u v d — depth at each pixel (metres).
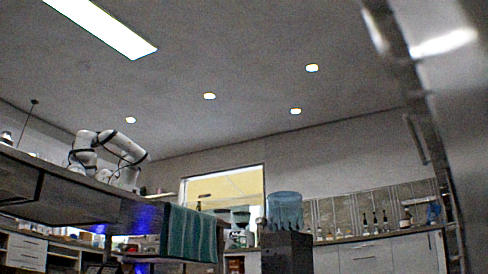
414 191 3.574
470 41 0.107
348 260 2.750
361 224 3.658
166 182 5.254
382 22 0.571
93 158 1.582
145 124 4.496
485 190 0.199
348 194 3.912
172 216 1.581
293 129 4.682
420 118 0.894
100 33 2.855
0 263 2.602
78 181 1.284
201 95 3.908
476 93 0.138
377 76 3.584
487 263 0.241
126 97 3.897
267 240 2.629
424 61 0.369
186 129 4.642
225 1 2.623
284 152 4.583
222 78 3.622
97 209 1.343
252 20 2.840
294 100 4.030
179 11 2.709
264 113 4.293
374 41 3.069
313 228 3.876
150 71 3.469
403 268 2.503
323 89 3.824
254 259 3.132
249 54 3.270
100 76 3.500
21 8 2.450
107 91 3.767
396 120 4.091
